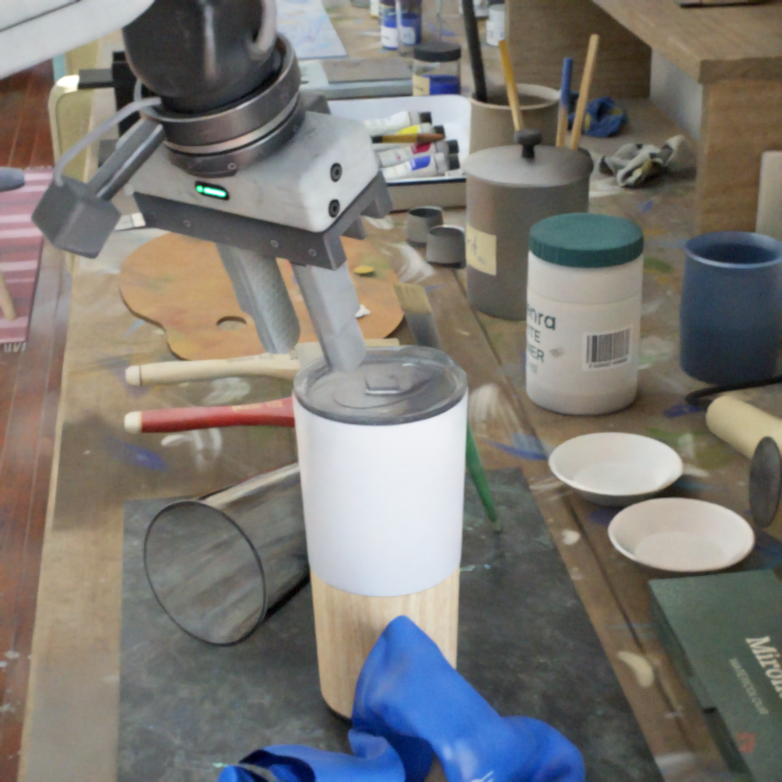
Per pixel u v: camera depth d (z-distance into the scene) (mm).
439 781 747
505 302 1366
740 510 1068
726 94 1235
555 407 1203
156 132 655
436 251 1483
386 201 697
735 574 950
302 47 2292
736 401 1141
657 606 929
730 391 1235
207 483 1118
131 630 951
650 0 1420
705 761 831
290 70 658
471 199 1358
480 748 739
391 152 1773
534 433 1188
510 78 1450
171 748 848
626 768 825
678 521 1036
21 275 4041
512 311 1368
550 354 1188
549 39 1975
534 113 1504
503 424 1191
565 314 1167
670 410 1207
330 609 836
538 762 788
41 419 3299
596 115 1905
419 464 786
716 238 1263
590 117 1866
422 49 1957
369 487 788
